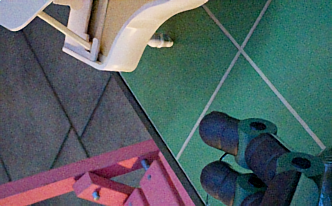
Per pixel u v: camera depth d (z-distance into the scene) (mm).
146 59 529
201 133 228
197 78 482
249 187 221
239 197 221
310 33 405
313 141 401
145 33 416
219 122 225
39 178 934
